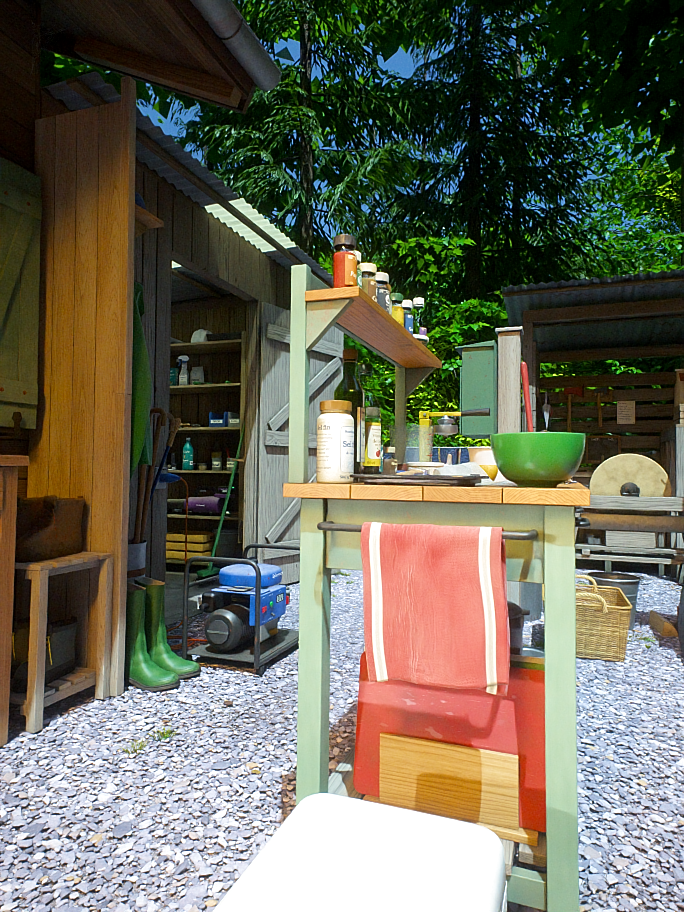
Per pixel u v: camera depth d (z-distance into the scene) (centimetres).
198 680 243.9
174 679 229.7
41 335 240.7
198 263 352.4
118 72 267.7
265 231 397.4
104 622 220.2
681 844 139.8
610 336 562.7
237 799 156.8
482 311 917.2
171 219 328.6
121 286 227.4
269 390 423.5
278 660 267.0
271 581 267.1
